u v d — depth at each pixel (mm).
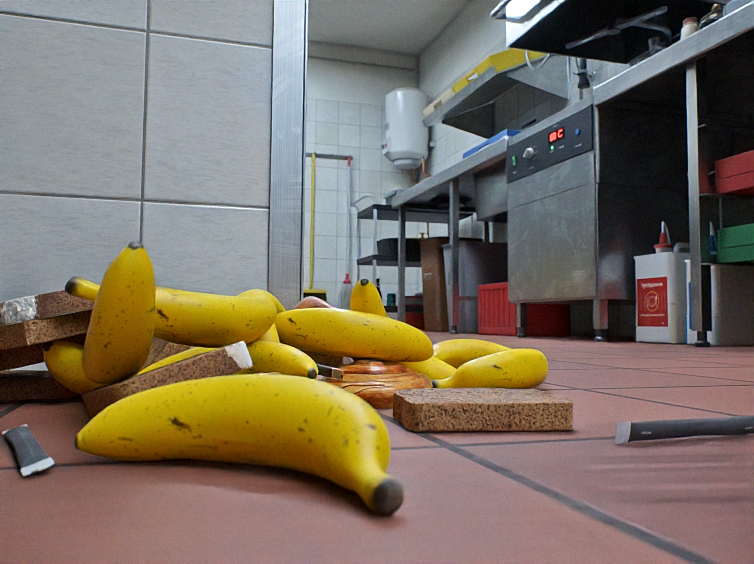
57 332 470
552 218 2611
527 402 400
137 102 786
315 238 5853
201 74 810
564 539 201
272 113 829
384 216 4887
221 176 810
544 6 2709
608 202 2371
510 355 606
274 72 833
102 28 780
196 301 427
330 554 186
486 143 3359
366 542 196
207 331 435
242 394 289
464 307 3763
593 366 1007
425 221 5112
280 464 281
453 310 3611
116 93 780
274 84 832
